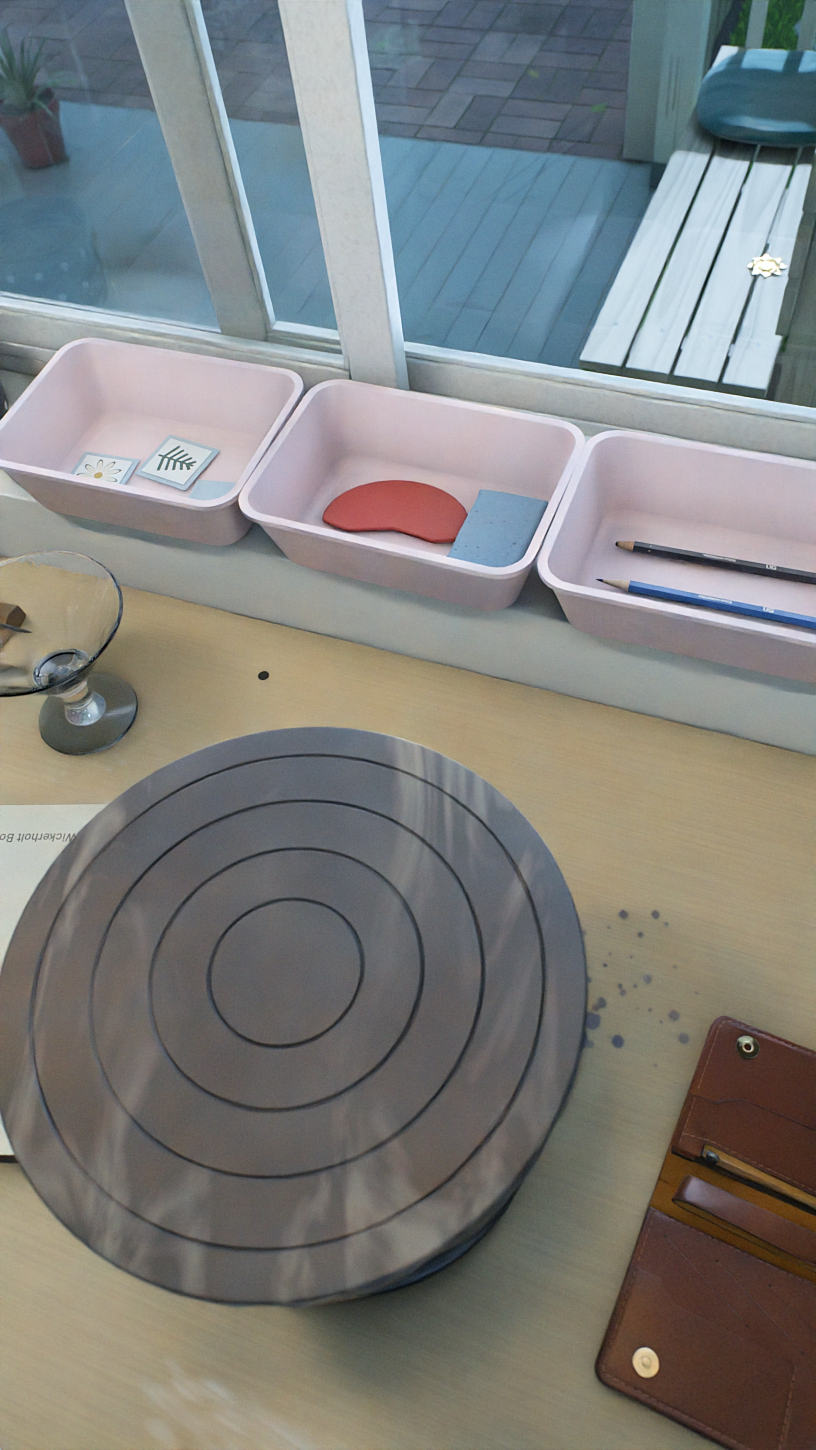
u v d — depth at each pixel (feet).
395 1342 1.754
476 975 1.453
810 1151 1.833
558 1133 1.915
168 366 2.572
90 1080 1.418
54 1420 1.735
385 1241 1.277
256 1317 1.793
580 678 2.388
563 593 2.044
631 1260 1.775
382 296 2.260
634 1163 1.876
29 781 2.445
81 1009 1.475
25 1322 1.819
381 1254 1.270
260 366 2.493
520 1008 1.422
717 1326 1.705
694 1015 2.012
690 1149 1.856
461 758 2.377
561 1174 1.876
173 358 2.550
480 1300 1.778
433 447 2.453
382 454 2.523
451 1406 1.698
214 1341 1.778
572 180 10.045
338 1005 1.446
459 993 1.441
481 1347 1.740
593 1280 1.780
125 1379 1.759
